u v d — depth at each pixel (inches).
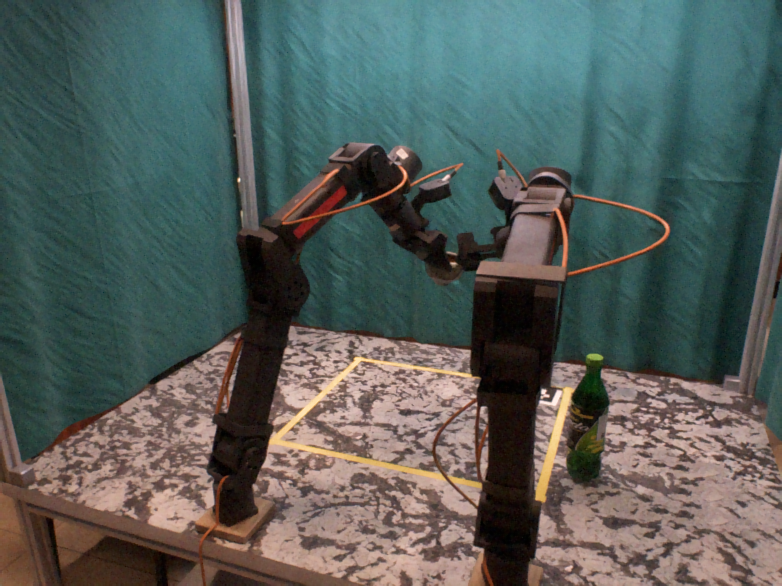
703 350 57.06
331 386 57.22
